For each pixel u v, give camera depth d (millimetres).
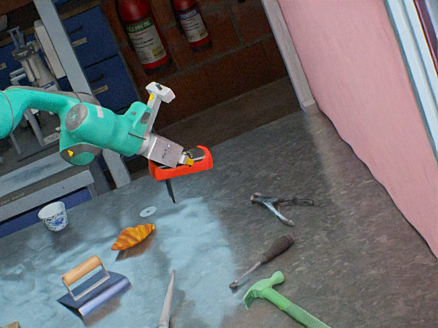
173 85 6347
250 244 3084
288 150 3474
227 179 3456
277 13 3528
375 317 2604
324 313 2690
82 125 2861
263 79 6410
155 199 3514
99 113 2880
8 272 3449
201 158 3052
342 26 2685
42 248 3505
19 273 3418
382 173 3012
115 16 6162
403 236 2847
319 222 3052
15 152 4357
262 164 3457
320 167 3310
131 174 6084
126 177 4711
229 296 2902
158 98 2974
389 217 2947
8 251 3571
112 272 3197
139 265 3201
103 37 5739
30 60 4359
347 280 2773
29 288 3315
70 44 4483
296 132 3559
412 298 2614
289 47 3573
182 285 3029
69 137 2910
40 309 3187
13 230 4029
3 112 2820
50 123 4482
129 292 3095
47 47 4470
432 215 2558
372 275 2752
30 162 4218
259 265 2977
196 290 2982
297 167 3361
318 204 3116
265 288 2827
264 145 3562
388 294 2662
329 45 2973
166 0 6173
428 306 2565
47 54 4480
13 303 3272
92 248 3388
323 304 2723
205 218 3297
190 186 3504
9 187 4079
